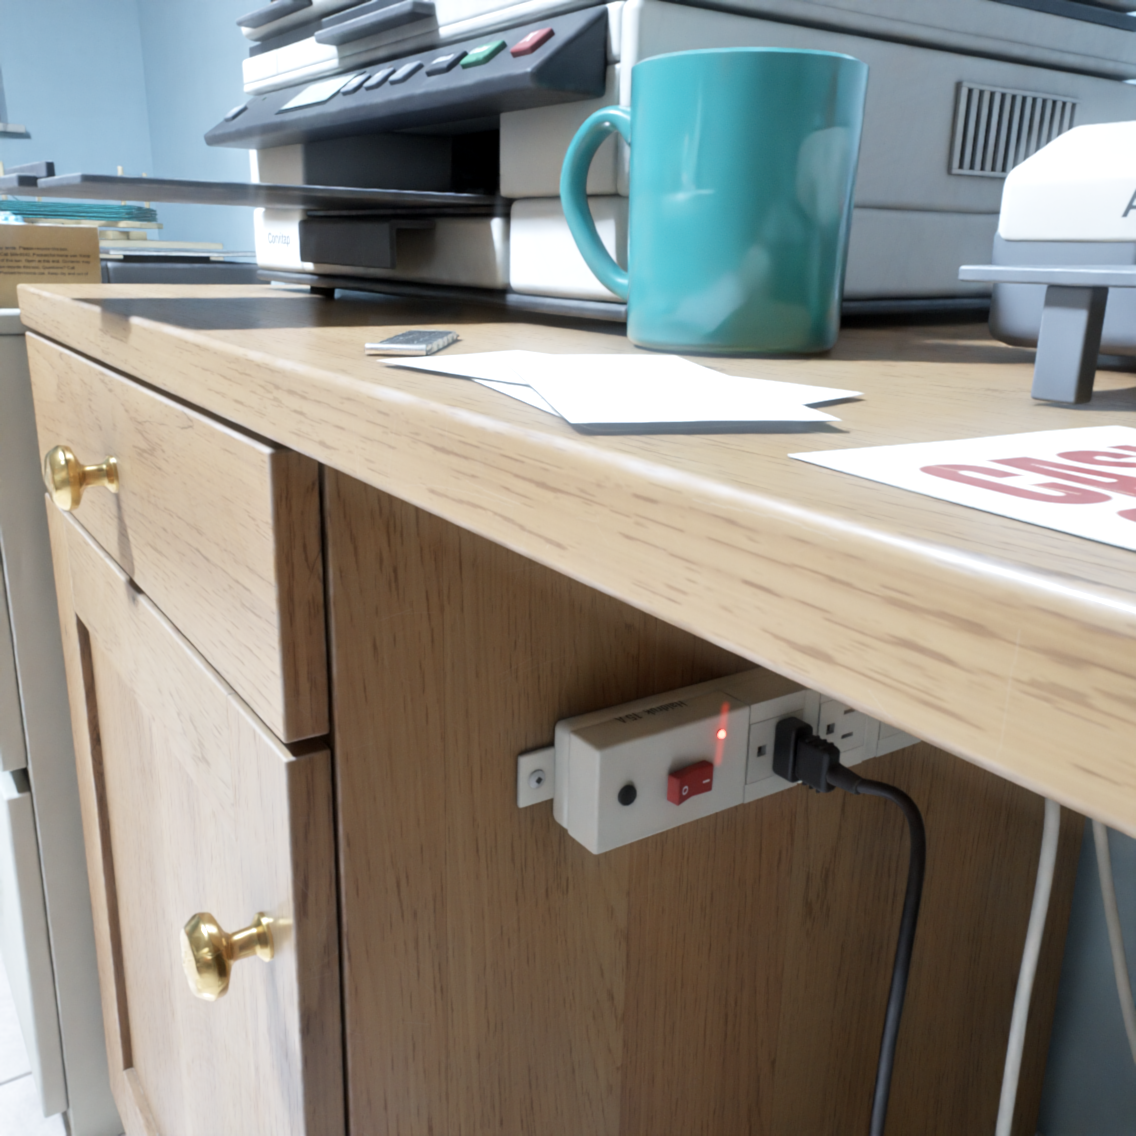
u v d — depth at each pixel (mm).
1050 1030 788
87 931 912
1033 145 556
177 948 646
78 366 611
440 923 447
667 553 186
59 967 906
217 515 420
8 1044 1081
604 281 418
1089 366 261
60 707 854
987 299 571
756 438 215
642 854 505
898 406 263
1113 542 140
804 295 366
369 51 585
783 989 594
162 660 538
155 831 655
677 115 354
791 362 359
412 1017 451
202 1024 615
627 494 193
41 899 885
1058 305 261
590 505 203
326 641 393
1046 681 129
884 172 503
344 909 419
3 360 774
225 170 2187
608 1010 518
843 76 350
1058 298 261
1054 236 350
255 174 748
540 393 253
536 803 461
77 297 615
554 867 476
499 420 232
